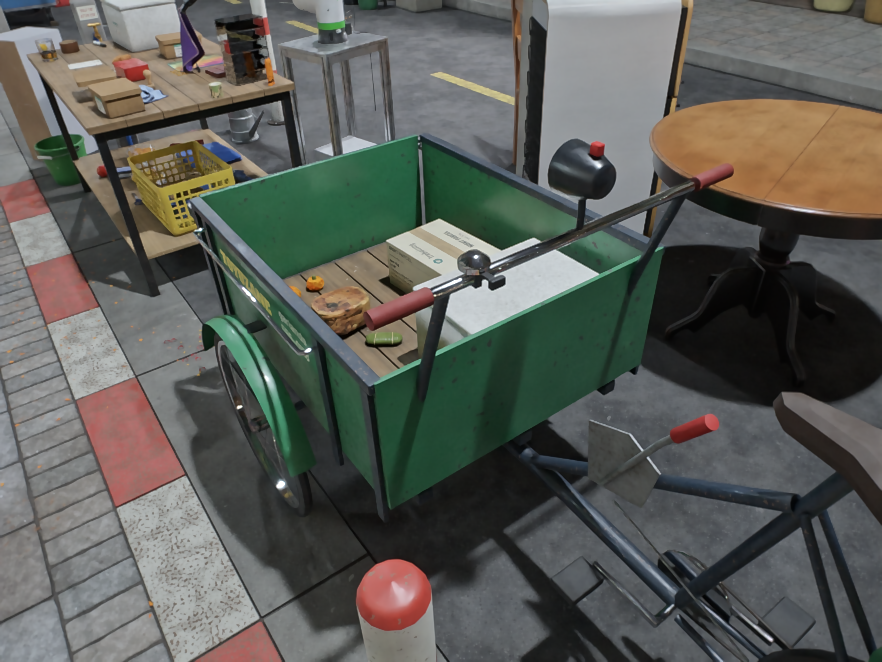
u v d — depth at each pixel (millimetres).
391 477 1328
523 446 1622
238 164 3566
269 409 1513
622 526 1833
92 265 3121
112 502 1970
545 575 1718
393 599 729
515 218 1934
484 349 1306
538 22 2722
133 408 2294
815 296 2465
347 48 3111
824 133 2175
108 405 2310
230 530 1865
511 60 5859
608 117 2608
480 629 1605
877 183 1852
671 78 2538
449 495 1942
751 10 6670
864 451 830
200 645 1593
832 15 6383
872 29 5879
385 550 1796
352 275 2153
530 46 2825
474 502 1918
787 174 1920
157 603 1687
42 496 1991
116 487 2006
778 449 2043
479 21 7225
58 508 1952
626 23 2397
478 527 1847
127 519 1906
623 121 2623
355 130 3770
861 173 1910
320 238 2156
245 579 1737
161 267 3100
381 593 735
